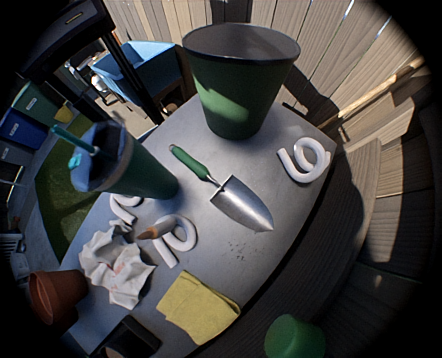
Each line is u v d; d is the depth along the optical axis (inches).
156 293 8.93
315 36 11.76
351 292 4.26
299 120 13.93
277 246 10.15
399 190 4.74
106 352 3.98
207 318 7.67
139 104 33.62
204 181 11.92
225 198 11.23
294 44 5.57
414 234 2.74
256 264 9.76
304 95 22.29
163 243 9.90
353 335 2.34
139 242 10.32
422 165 3.40
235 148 12.83
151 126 55.75
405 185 4.38
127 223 10.81
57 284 5.28
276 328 3.56
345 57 11.35
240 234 10.55
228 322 7.04
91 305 7.76
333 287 4.48
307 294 5.53
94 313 7.46
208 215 11.05
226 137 12.81
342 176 9.98
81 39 8.51
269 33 6.05
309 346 2.21
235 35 5.73
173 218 8.53
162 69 30.90
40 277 4.20
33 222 40.68
